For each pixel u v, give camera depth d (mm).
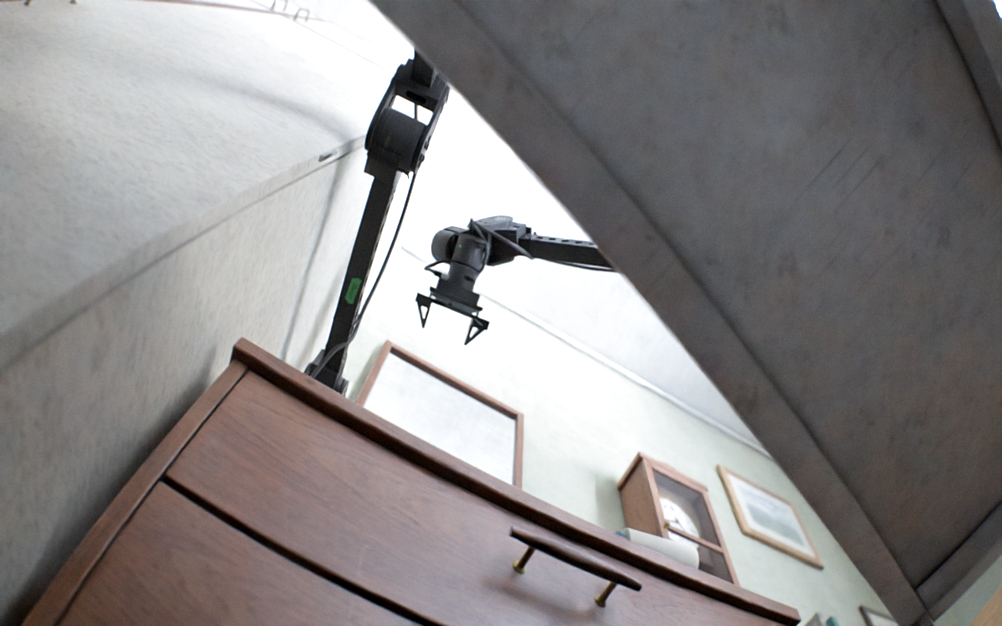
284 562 377
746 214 388
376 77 1330
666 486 1579
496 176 2103
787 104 359
